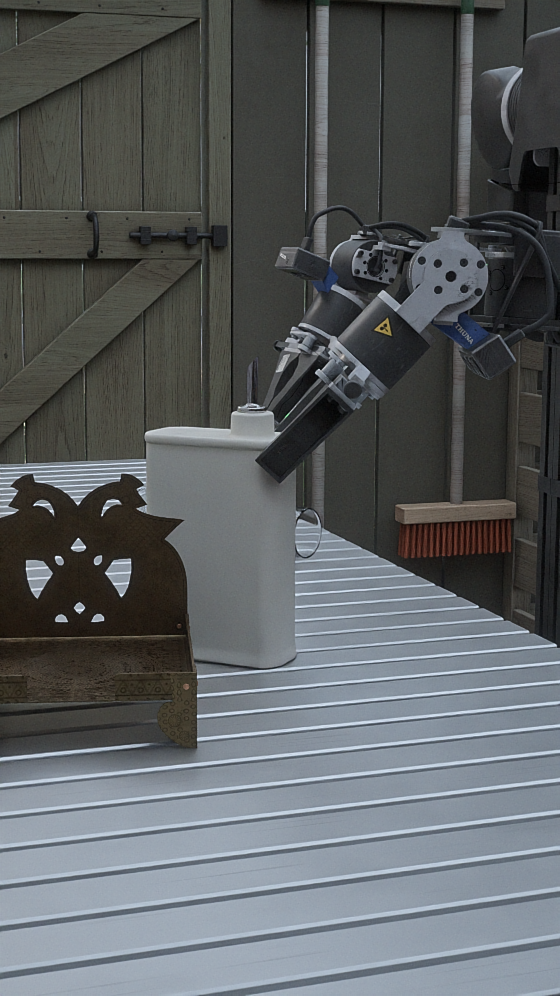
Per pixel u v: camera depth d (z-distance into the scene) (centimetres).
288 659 118.1
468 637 126.8
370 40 297.9
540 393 318.3
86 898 75.2
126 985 66.3
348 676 114.6
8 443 290.2
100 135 286.7
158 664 105.4
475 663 118.4
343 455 309.4
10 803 88.0
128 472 218.5
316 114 289.8
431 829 84.7
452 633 127.6
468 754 97.0
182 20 286.3
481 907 75.3
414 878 77.8
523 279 116.7
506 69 162.1
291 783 92.0
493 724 103.1
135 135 288.7
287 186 297.2
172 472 117.2
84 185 287.2
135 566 111.8
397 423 312.0
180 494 117.1
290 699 108.7
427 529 308.6
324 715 105.0
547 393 156.3
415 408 312.7
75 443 294.2
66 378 289.8
